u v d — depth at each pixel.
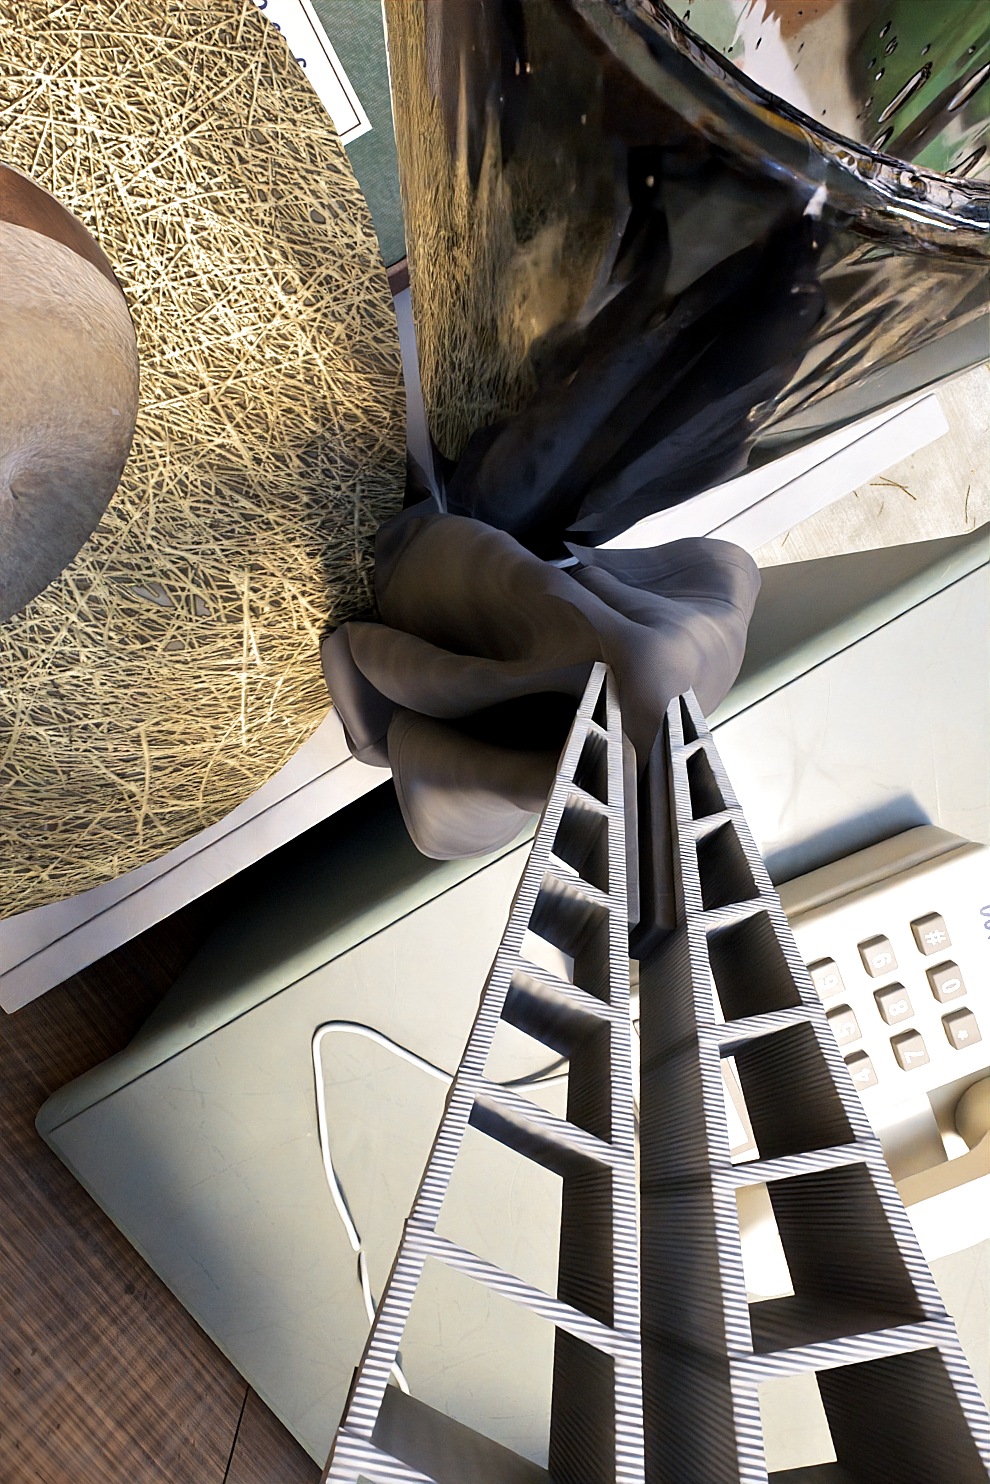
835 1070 0.051
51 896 0.257
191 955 0.606
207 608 0.241
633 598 0.126
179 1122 0.356
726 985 0.067
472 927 0.344
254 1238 0.370
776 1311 0.050
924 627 0.327
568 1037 0.059
